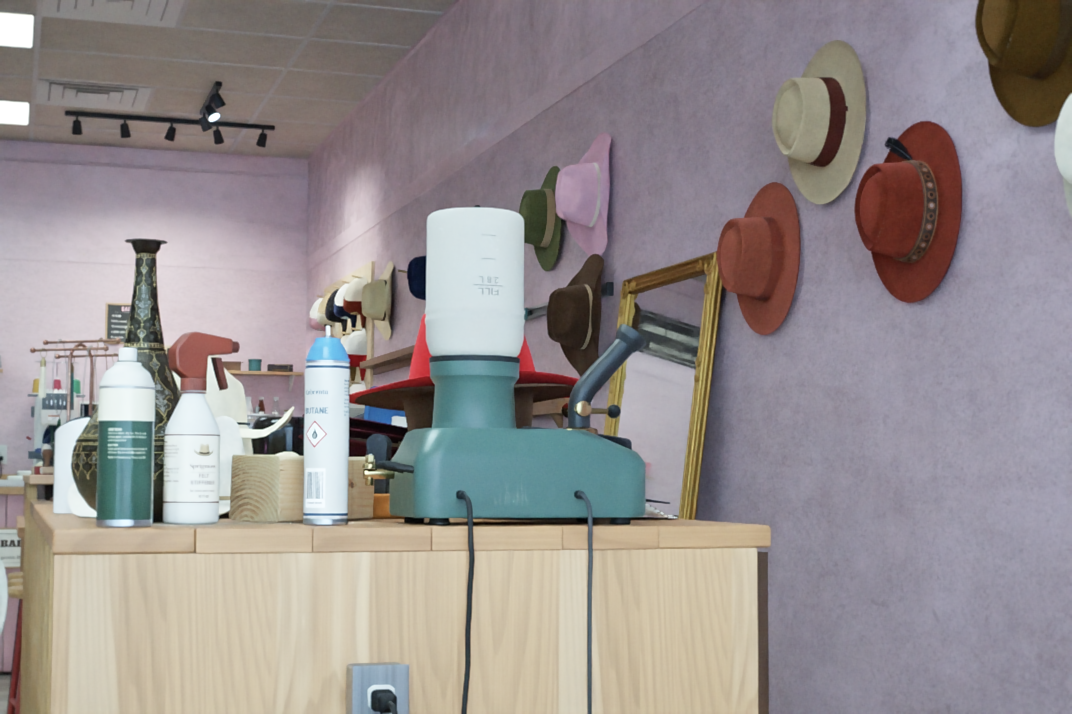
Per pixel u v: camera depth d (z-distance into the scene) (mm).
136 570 1908
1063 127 2743
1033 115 3018
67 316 10107
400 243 8030
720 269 4087
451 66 7170
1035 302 3029
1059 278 2961
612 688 2080
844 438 3708
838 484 3729
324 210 10025
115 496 1942
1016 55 2929
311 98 8915
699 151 4539
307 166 10630
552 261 5699
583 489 2125
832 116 3697
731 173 4333
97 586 1893
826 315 3806
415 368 2631
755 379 4160
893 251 3362
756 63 4203
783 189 4026
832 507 3754
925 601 3366
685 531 2122
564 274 5629
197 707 1919
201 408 2083
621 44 5137
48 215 10108
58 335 10084
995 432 3140
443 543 2021
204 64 8200
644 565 2104
